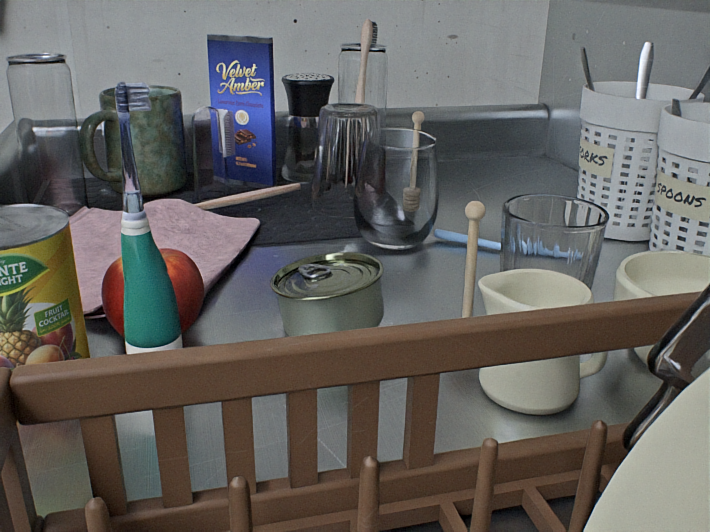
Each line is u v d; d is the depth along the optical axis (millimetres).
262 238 656
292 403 285
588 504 274
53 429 385
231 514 234
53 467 356
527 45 1104
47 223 402
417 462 315
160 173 751
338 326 459
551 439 337
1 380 248
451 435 387
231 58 757
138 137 728
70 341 413
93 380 256
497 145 961
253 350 271
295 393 284
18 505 264
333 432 388
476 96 1307
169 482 285
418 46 1316
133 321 405
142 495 338
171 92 780
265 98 757
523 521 327
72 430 385
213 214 678
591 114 648
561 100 931
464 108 939
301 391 284
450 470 319
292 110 804
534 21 1077
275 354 272
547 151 978
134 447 372
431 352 290
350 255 514
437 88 1358
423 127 923
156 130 732
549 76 955
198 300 473
